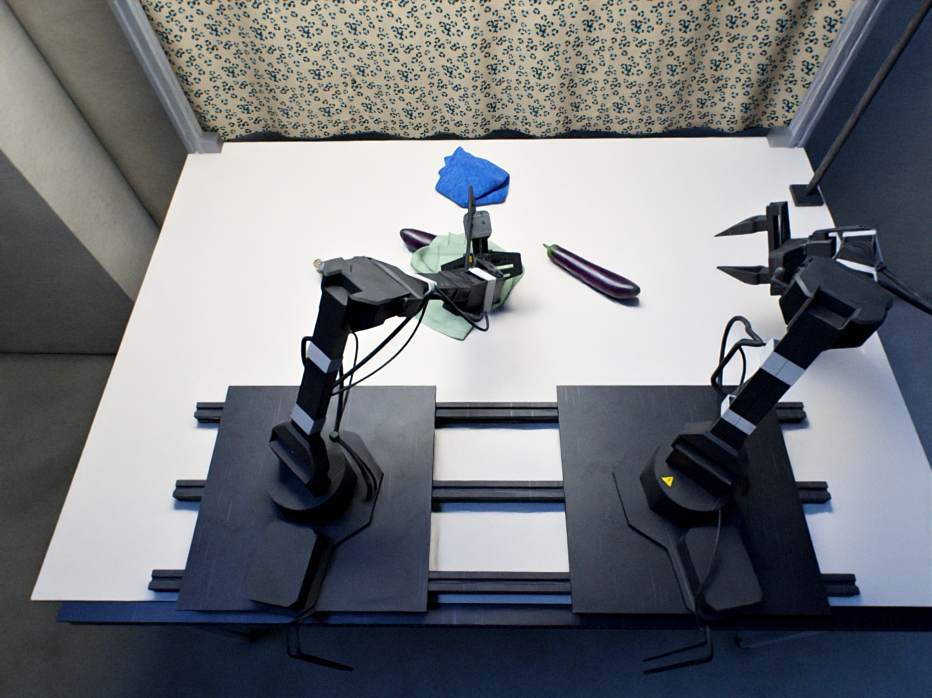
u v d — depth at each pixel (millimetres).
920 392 2100
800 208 1337
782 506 966
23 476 2011
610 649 1711
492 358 1158
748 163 1412
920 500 1002
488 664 1699
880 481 1020
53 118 1570
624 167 1414
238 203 1381
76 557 984
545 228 1323
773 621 917
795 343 681
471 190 1036
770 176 1389
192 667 1710
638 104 1395
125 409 1119
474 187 1329
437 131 1478
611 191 1376
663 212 1340
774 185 1375
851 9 1182
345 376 865
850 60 1239
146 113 1668
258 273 1276
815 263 689
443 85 1372
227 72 1353
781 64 1325
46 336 2142
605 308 1212
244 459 1025
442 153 1451
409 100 1385
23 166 1472
